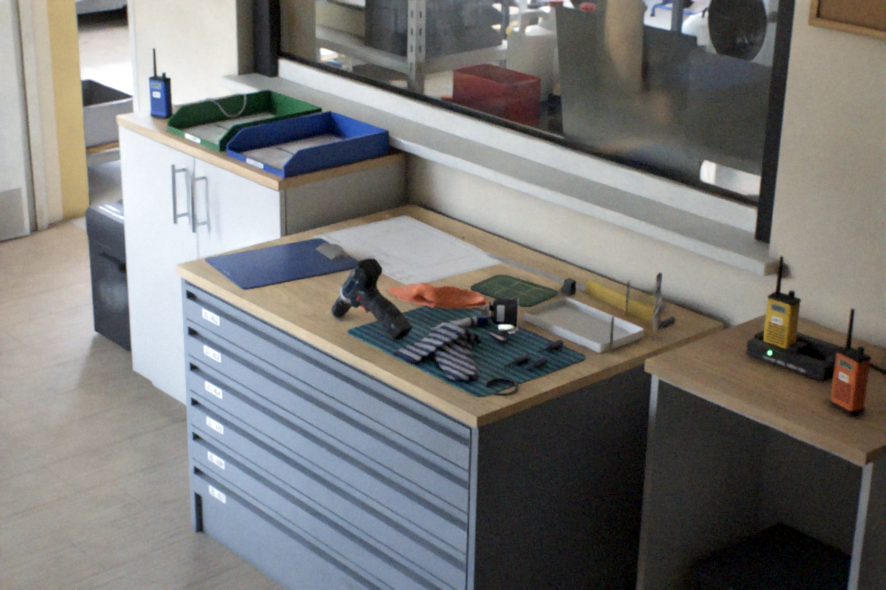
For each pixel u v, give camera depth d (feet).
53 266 19.224
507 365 10.846
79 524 13.581
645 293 12.306
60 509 13.813
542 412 10.633
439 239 13.264
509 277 12.456
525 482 10.730
